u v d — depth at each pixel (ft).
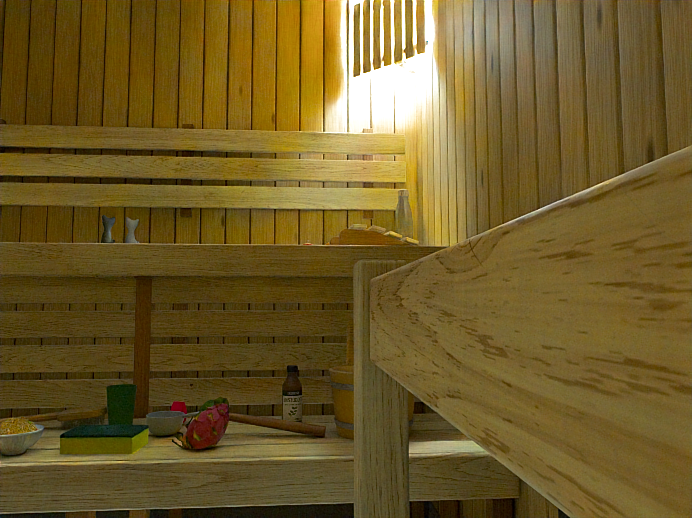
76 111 7.070
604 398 0.312
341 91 7.357
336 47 7.400
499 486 3.765
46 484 3.529
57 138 6.841
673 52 2.254
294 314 5.260
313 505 6.915
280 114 7.263
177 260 5.063
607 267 0.309
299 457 3.709
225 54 7.268
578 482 0.341
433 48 6.452
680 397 0.249
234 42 7.291
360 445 1.399
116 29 7.176
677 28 2.230
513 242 0.448
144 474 3.582
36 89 7.030
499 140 4.255
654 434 0.267
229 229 7.087
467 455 3.769
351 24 7.443
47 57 7.074
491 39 4.450
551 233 0.380
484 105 4.614
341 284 5.320
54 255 4.977
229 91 7.233
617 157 2.652
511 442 0.450
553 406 0.375
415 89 7.444
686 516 0.245
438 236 6.164
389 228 7.260
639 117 2.480
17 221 6.880
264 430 4.527
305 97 7.310
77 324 5.090
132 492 3.567
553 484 0.375
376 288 1.286
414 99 7.431
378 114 7.373
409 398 4.274
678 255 0.251
